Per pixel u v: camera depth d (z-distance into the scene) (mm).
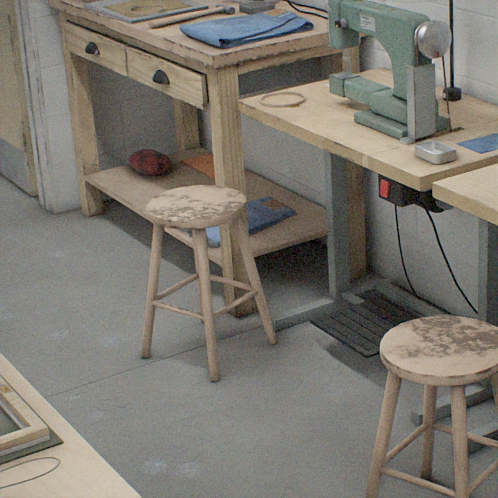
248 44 3923
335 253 4149
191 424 3614
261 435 3542
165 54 4154
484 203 2987
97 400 3766
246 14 4310
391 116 3490
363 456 3415
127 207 5212
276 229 4436
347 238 4157
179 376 3878
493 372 2812
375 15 3460
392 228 4332
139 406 3722
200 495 3283
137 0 4553
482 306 3543
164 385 3831
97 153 5061
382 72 4069
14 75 5171
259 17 4114
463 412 2829
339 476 3333
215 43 3878
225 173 4016
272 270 4562
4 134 5475
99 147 5203
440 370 2799
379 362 3894
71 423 3649
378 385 3765
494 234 3453
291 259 4642
